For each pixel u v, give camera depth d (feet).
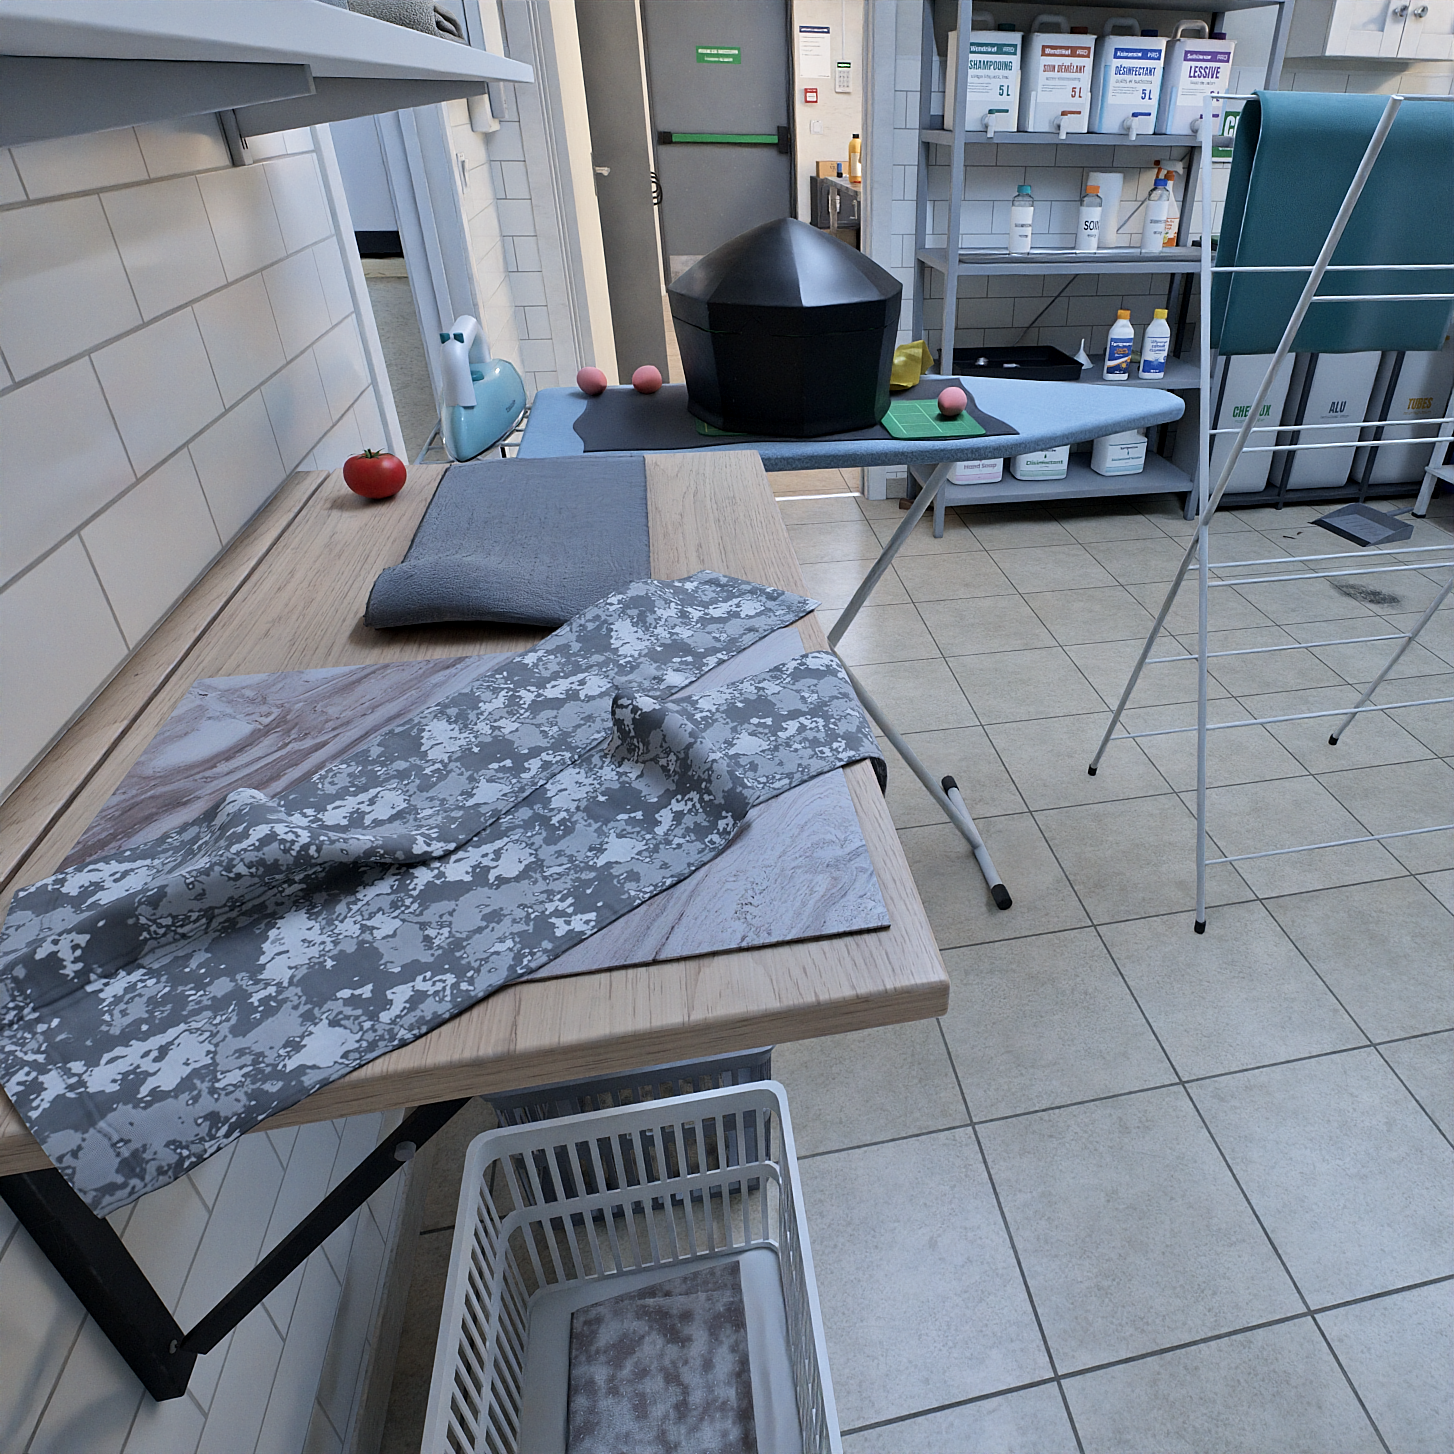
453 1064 1.418
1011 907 5.827
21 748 1.978
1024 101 9.390
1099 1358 3.738
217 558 2.907
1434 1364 3.745
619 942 1.613
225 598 2.687
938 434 4.307
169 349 2.741
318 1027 1.447
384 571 2.567
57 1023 1.441
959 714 7.653
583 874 1.740
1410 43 9.797
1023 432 4.409
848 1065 4.849
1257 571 10.144
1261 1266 4.048
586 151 11.551
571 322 10.024
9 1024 1.430
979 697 7.878
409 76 2.653
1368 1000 5.273
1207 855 6.269
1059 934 5.645
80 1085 1.355
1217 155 10.585
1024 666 8.328
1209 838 6.416
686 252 23.568
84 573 2.246
